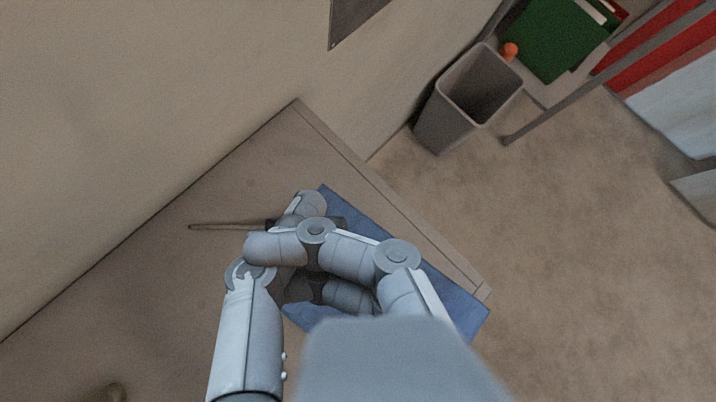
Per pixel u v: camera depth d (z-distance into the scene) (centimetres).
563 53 128.9
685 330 160.9
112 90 24.9
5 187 24.2
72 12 19.0
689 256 170.0
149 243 42.7
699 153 175.3
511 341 149.9
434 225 157.6
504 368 146.9
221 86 34.4
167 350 40.3
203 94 33.1
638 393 151.5
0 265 29.6
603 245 165.7
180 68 28.3
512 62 144.5
